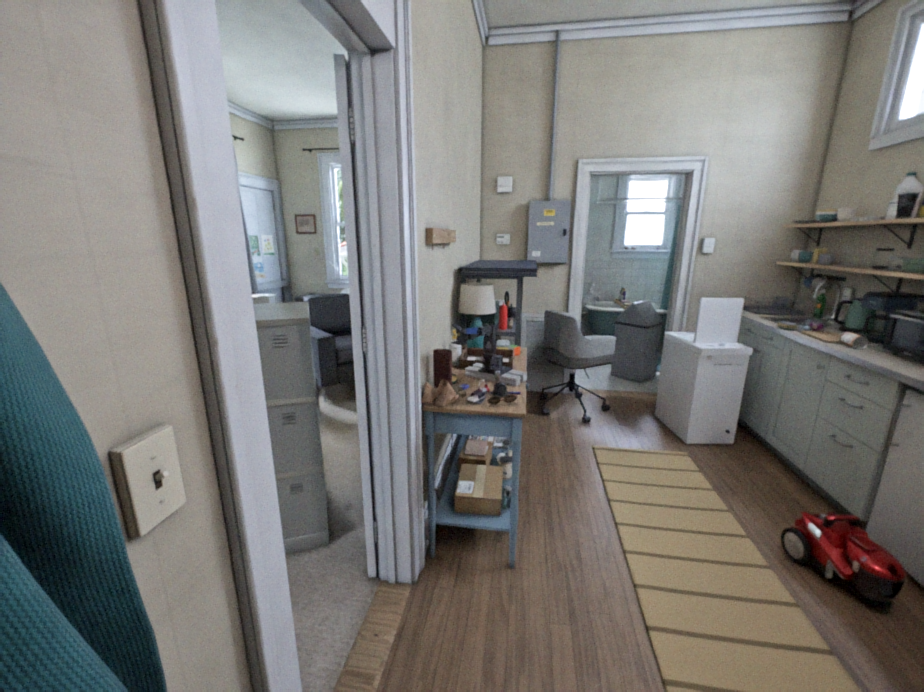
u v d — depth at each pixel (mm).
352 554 2041
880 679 1467
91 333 445
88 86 432
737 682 1451
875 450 2071
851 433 2215
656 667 1506
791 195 3451
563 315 3387
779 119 3333
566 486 2602
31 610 256
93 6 434
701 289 3739
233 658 694
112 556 338
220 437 621
